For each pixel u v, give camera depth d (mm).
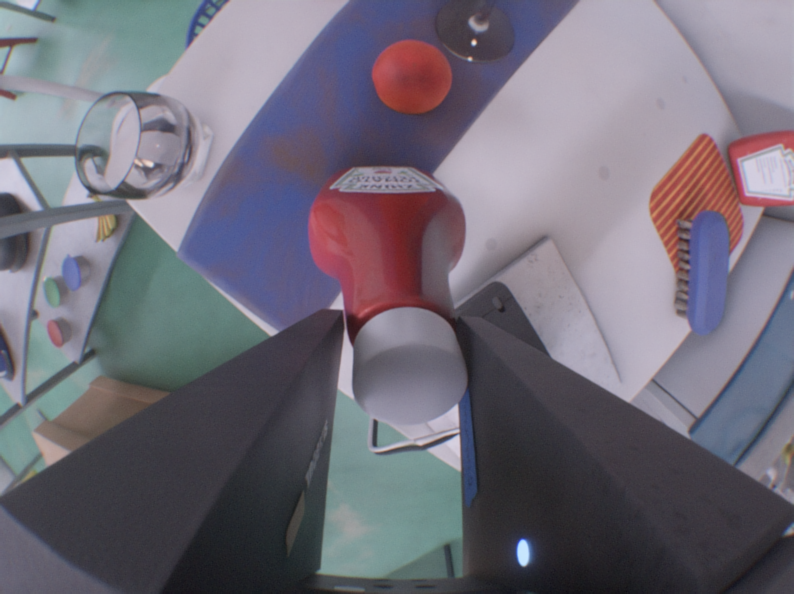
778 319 233
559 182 266
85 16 764
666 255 284
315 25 226
